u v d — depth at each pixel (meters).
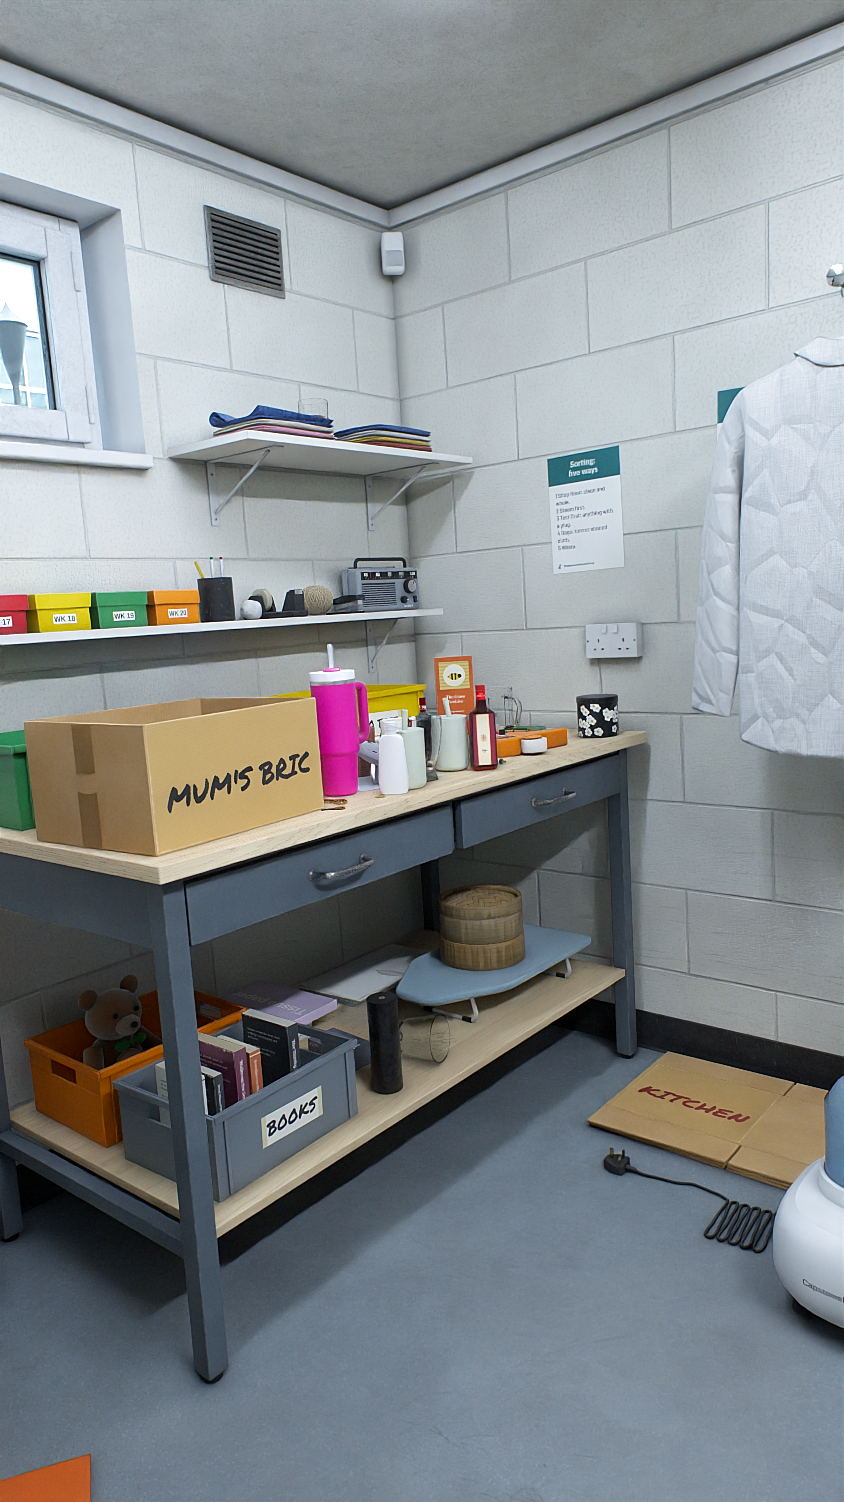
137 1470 1.474
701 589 2.101
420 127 2.395
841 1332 1.654
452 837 2.065
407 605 2.833
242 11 1.903
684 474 2.427
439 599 2.958
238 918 1.616
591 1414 1.519
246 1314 1.782
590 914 2.784
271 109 2.268
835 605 1.898
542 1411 1.530
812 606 1.918
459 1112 2.438
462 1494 1.398
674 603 2.491
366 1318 1.752
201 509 2.423
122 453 2.219
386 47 2.052
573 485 2.620
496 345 2.708
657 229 2.383
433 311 2.822
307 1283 1.853
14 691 2.084
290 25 1.957
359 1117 1.939
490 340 2.718
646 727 2.590
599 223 2.472
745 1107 2.331
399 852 1.910
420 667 3.043
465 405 2.800
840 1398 1.523
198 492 2.414
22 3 1.843
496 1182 2.135
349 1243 1.961
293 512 2.648
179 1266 1.926
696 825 2.541
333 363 2.735
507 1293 1.792
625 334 2.471
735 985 2.538
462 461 2.729
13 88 2.023
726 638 2.050
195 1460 1.484
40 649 2.124
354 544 2.827
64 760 1.600
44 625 1.957
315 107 2.271
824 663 1.925
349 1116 1.931
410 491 2.968
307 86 2.181
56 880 1.705
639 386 2.467
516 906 2.425
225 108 2.252
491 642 2.862
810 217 2.167
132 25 1.927
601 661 2.645
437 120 2.367
